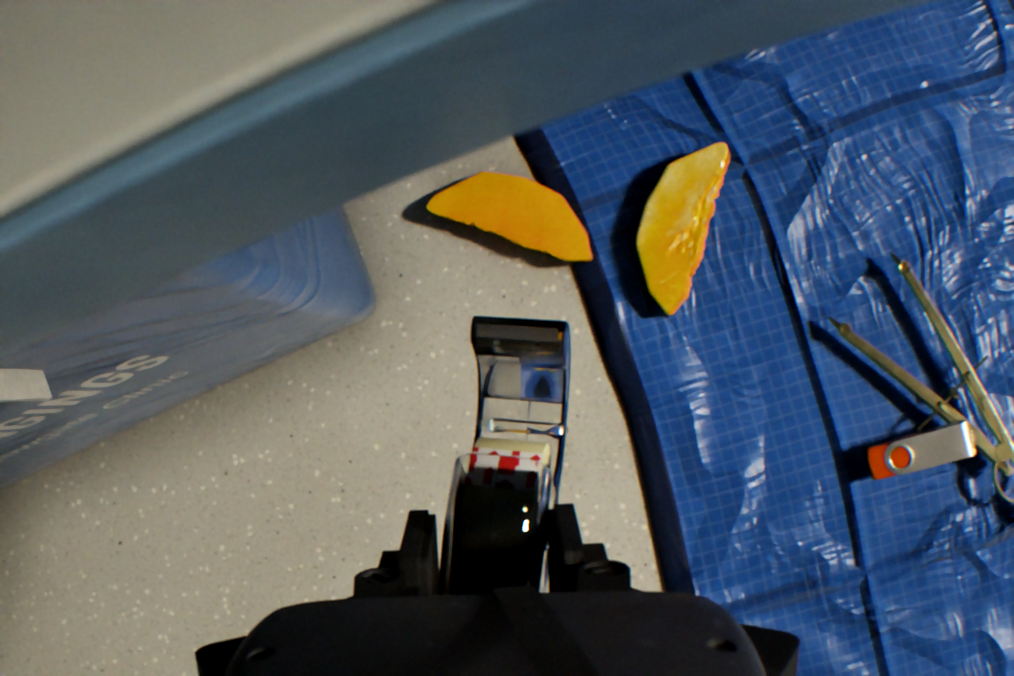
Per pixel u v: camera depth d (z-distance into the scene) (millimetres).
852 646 488
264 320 485
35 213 87
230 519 659
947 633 460
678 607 178
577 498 554
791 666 182
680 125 496
